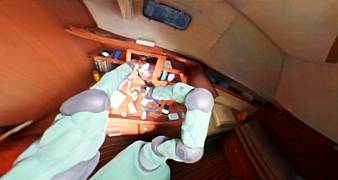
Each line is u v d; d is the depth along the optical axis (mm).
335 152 1155
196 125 287
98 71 788
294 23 391
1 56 400
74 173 204
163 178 402
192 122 292
